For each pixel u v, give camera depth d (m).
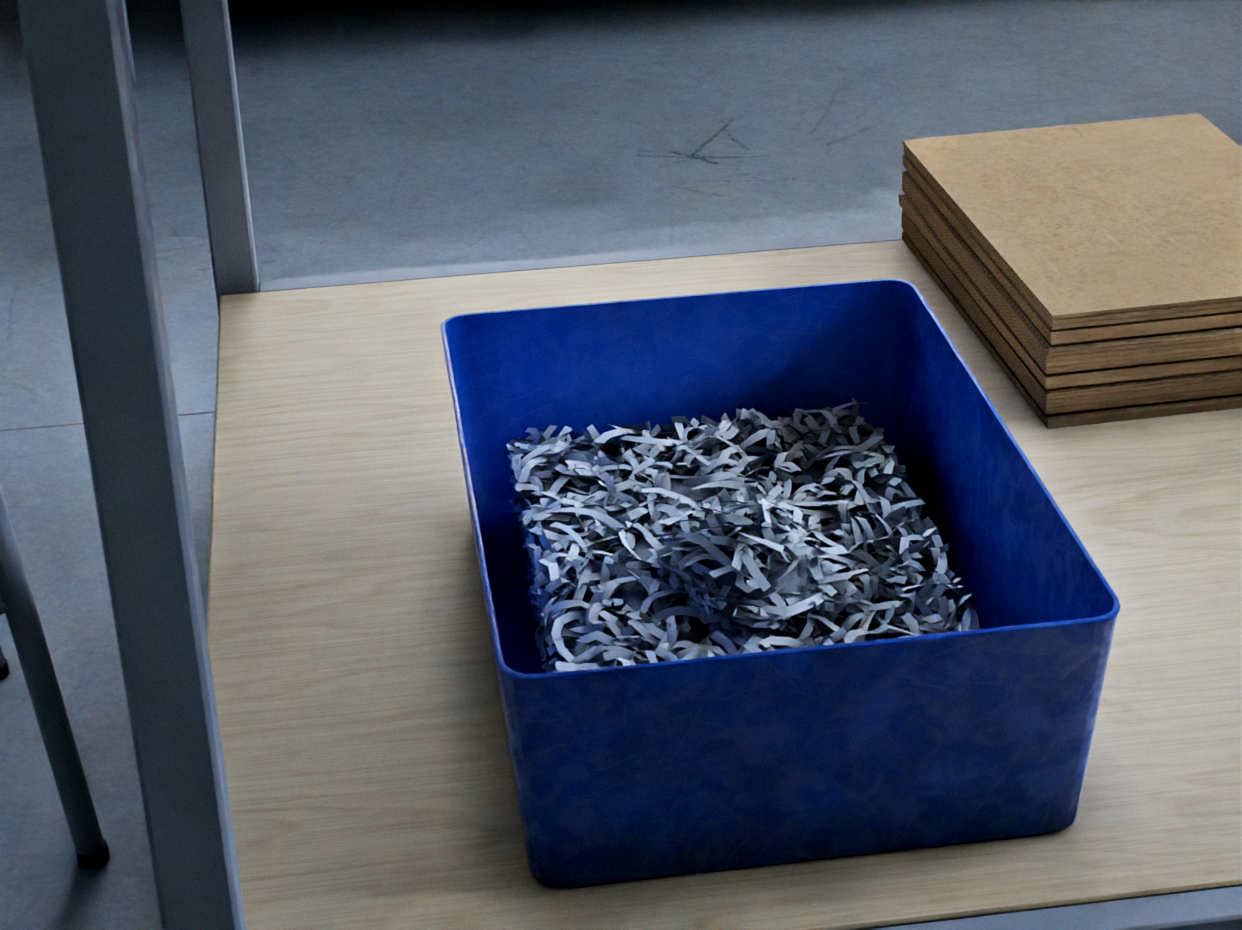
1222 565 1.649
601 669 1.258
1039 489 1.434
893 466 1.631
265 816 1.412
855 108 3.154
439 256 2.724
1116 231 1.954
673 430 1.699
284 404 1.925
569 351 1.712
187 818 1.155
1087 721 1.332
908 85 3.235
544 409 1.727
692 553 1.464
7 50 3.500
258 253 2.748
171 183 2.968
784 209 2.827
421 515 1.748
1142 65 3.286
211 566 1.687
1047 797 1.356
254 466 1.827
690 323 1.716
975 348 1.986
